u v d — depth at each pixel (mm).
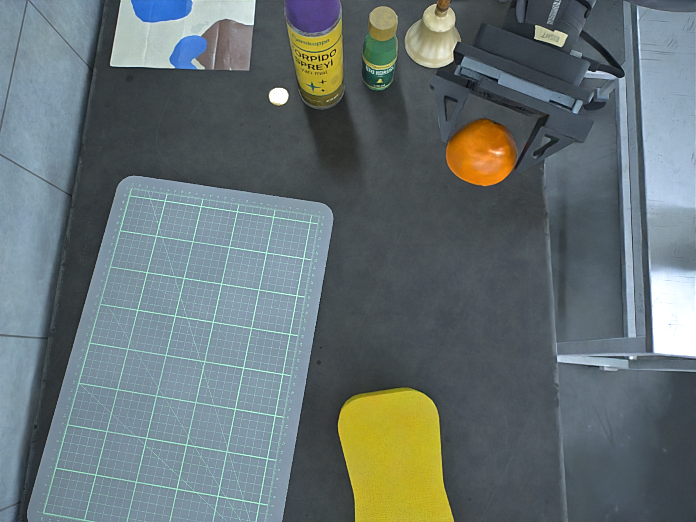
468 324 588
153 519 539
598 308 1467
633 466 1366
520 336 584
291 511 542
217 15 687
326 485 548
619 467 1366
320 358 580
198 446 556
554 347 581
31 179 571
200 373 574
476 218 618
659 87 682
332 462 554
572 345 824
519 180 629
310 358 580
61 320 592
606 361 1236
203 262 604
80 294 599
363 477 494
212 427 560
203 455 554
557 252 1506
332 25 504
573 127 335
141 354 580
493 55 335
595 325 1455
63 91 628
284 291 595
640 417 1396
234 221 616
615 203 1541
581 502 1346
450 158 394
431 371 575
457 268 603
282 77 665
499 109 652
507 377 573
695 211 641
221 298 594
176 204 622
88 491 546
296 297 594
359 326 588
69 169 646
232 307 591
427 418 506
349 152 639
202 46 676
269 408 565
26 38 556
